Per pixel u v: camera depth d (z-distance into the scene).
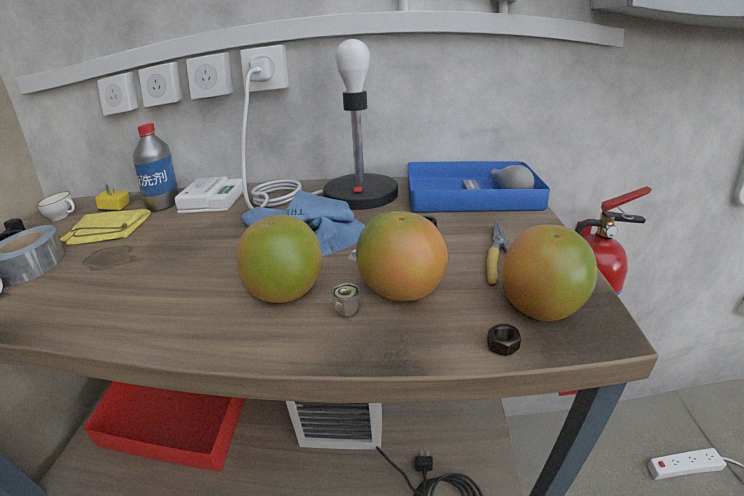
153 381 0.374
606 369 0.346
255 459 0.862
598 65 0.703
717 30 0.638
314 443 0.888
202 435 0.912
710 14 0.500
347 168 0.832
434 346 0.389
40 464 0.787
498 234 0.567
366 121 0.785
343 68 0.623
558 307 0.370
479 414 0.966
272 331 0.417
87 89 0.745
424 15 0.662
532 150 0.799
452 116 0.774
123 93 0.721
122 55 0.690
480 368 0.358
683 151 0.772
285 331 0.417
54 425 0.845
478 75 0.733
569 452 0.449
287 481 0.811
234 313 0.446
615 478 0.922
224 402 1.018
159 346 0.392
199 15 0.682
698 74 0.685
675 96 0.714
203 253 0.576
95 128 0.790
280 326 0.424
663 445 0.982
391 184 0.733
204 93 0.726
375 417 0.829
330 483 0.809
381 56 0.724
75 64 0.694
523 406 1.173
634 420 1.091
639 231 0.875
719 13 0.498
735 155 0.763
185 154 0.823
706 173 0.791
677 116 0.735
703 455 0.894
